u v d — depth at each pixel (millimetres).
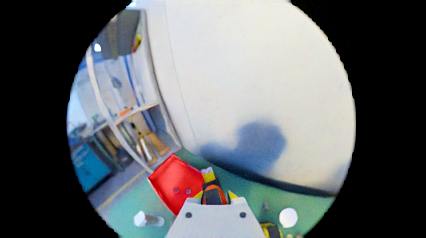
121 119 280
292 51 75
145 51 281
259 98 173
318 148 107
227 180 234
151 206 151
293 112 133
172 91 373
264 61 122
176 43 206
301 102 112
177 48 218
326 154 89
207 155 500
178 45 208
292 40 62
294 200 104
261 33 89
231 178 238
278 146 195
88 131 500
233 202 62
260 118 196
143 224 62
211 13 99
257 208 133
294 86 109
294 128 145
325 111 75
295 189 202
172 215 138
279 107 152
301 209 71
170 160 324
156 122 977
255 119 207
